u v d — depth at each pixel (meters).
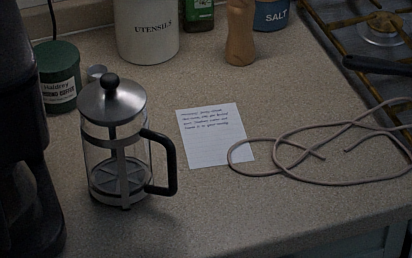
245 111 1.442
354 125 1.412
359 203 1.276
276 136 1.393
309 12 1.666
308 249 1.343
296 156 1.357
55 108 1.433
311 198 1.286
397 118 1.410
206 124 1.417
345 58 1.347
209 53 1.569
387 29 1.613
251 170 1.334
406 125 1.387
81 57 1.566
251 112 1.440
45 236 1.180
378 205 1.272
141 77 1.517
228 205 1.277
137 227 1.245
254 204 1.278
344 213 1.261
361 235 1.367
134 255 1.205
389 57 1.584
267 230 1.238
